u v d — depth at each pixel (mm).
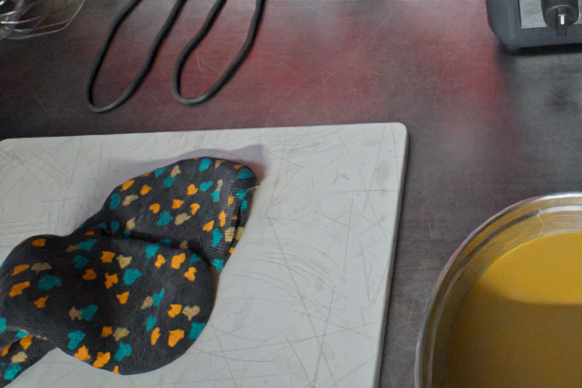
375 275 393
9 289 354
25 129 553
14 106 577
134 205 442
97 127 542
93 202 467
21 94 588
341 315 378
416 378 265
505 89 506
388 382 360
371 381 349
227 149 485
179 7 651
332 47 572
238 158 477
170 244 418
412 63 543
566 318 335
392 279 404
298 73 554
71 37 641
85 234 428
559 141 462
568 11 441
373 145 467
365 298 384
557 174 443
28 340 380
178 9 648
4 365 378
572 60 518
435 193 446
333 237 417
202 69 576
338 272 398
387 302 388
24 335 371
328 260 405
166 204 444
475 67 528
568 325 332
